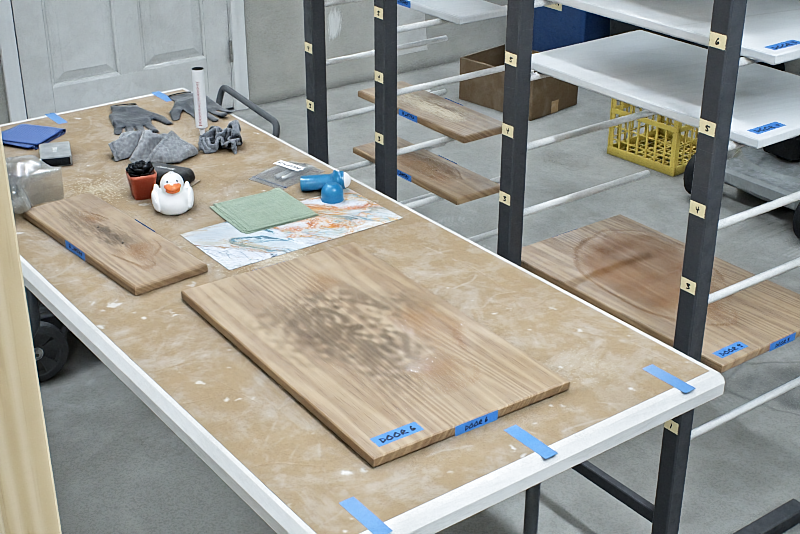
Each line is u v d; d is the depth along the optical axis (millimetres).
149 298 2133
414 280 2196
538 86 5147
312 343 1953
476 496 1636
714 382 1896
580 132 2597
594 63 2452
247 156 2756
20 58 4655
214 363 1933
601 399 1838
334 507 1601
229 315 2038
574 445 1737
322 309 2057
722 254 4004
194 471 2919
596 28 5638
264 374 1903
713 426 2391
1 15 4535
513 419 1789
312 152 3134
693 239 2139
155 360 1941
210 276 2210
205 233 2376
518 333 2021
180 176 2445
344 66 5588
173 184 2424
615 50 2536
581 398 1841
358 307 2063
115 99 4956
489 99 5321
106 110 3043
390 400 1801
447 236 2367
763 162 4293
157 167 2606
